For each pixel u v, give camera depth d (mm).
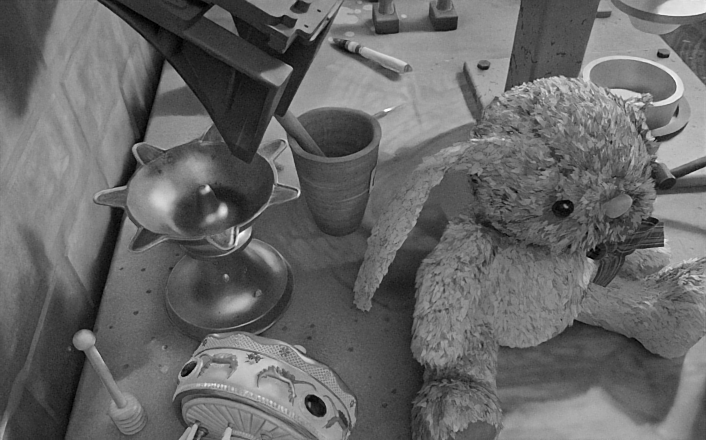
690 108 635
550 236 335
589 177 319
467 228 385
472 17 843
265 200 428
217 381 330
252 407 325
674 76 632
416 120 673
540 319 407
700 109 647
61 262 495
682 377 441
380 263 380
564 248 345
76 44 561
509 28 817
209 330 467
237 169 461
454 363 382
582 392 435
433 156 349
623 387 436
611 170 318
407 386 442
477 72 712
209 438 373
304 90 724
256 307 479
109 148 621
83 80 565
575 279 392
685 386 436
